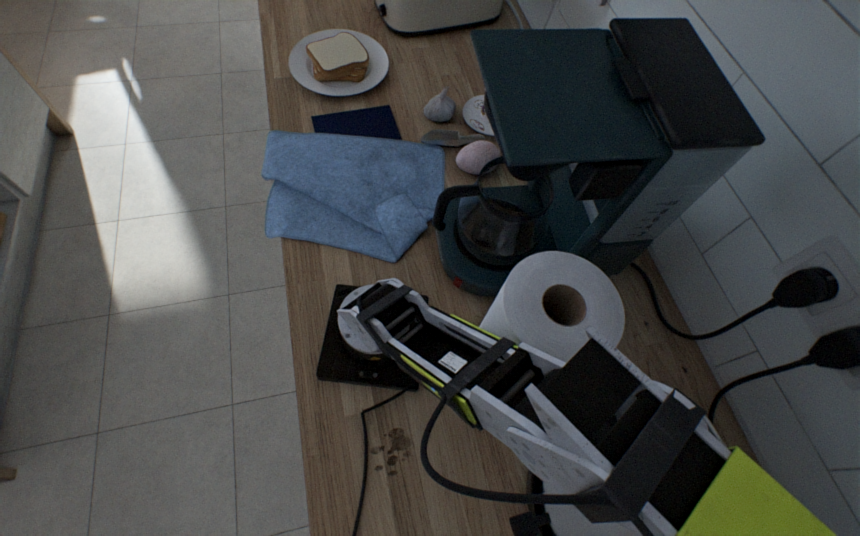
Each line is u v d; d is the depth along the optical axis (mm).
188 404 1425
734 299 611
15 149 1521
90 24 2215
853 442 490
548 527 531
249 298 1611
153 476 1323
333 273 686
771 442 591
